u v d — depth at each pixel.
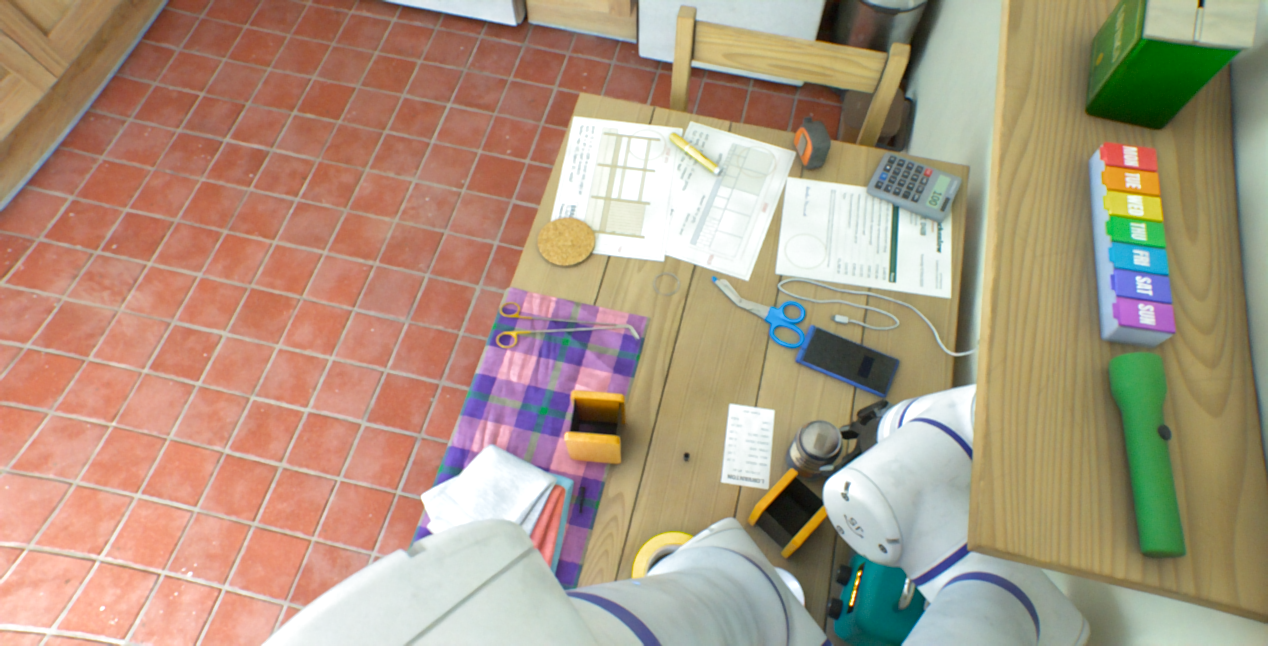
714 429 1.158
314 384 1.982
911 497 0.698
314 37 2.501
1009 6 0.748
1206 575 0.519
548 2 2.457
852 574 1.001
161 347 2.018
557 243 1.288
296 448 1.907
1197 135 0.682
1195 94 0.644
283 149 2.304
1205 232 0.638
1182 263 0.625
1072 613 0.669
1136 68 0.636
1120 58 0.642
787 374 1.200
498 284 2.121
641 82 2.449
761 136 1.403
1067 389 0.575
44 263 2.117
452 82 2.431
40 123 2.236
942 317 1.249
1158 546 0.505
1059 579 0.803
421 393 1.977
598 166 1.366
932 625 0.553
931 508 0.698
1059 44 0.727
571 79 2.447
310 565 1.788
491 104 2.396
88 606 1.744
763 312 1.243
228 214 2.200
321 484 1.870
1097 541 0.527
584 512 1.099
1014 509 0.535
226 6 2.550
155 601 1.748
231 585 1.765
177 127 2.331
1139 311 0.576
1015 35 0.731
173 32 2.492
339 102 2.386
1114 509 0.537
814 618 1.045
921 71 2.259
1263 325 0.592
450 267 2.141
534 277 1.266
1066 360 0.585
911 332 1.236
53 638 1.718
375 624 0.238
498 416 1.159
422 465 1.896
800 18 2.172
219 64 2.444
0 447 1.897
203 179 2.254
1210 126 0.686
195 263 2.129
